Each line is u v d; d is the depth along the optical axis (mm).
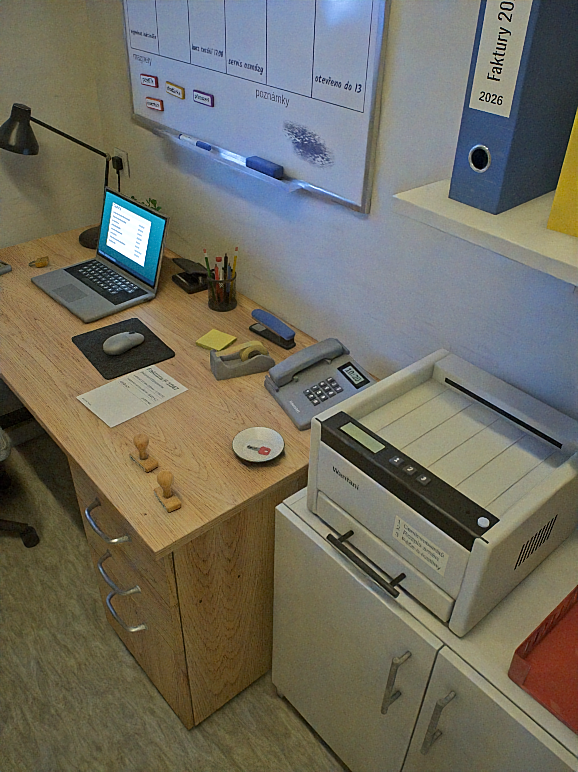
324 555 1175
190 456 1342
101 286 1887
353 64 1274
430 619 1058
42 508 2182
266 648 1637
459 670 989
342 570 1146
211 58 1600
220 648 1479
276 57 1428
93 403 1469
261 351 1576
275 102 1485
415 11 1140
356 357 1629
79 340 1676
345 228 1486
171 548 1165
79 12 1980
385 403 1197
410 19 1154
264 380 1537
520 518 934
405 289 1416
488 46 746
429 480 986
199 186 1879
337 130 1373
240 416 1452
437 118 1191
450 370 1236
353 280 1532
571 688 961
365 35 1226
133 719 1620
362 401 1148
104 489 1258
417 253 1351
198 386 1537
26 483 2273
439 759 1137
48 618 1844
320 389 1463
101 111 2161
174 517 1207
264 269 1788
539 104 777
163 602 1296
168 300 1867
